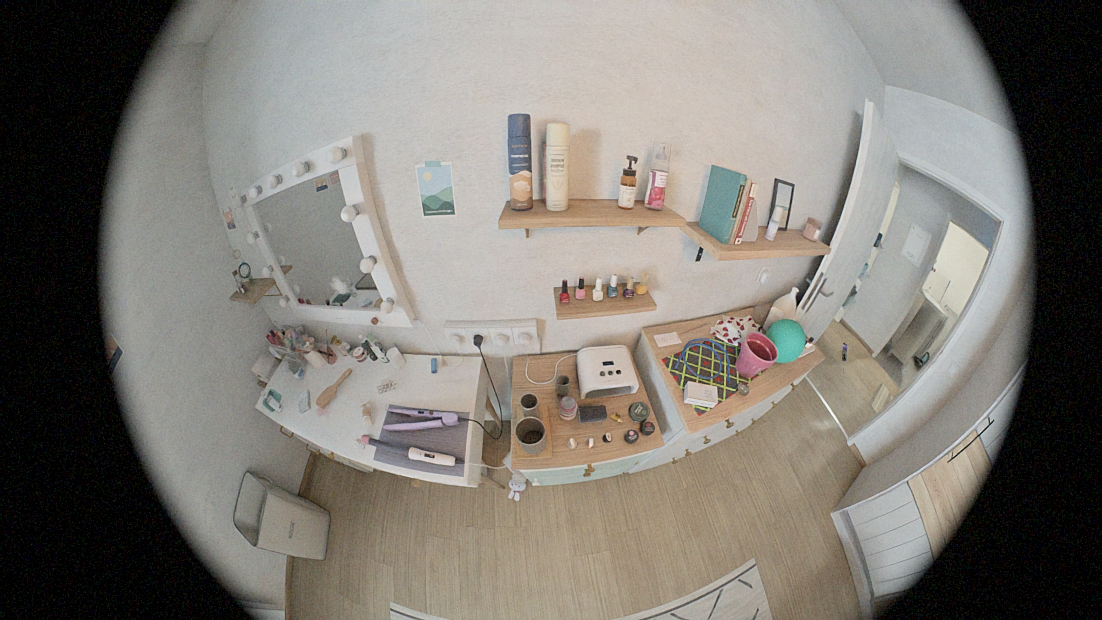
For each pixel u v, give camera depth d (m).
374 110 0.373
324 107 0.317
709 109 0.478
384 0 0.214
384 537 0.422
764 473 0.750
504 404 1.114
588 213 0.479
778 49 0.348
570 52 0.390
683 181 0.588
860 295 1.450
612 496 0.846
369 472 0.654
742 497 0.673
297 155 0.350
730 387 0.592
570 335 0.853
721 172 0.493
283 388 0.439
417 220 0.548
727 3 0.290
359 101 0.347
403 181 0.487
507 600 0.306
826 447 0.677
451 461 0.455
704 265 0.764
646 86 0.445
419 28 0.293
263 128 0.244
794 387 0.604
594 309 0.634
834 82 0.365
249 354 0.408
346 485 0.580
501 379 0.970
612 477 0.944
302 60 0.206
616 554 0.554
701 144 0.532
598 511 0.776
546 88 0.431
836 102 0.415
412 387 0.666
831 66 0.327
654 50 0.393
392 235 0.555
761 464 0.809
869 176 0.420
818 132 0.501
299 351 0.534
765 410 0.820
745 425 0.905
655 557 0.507
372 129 0.397
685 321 0.885
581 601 0.326
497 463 0.993
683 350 0.733
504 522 0.698
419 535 0.516
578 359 0.781
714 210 0.542
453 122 0.439
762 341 0.627
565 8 0.325
